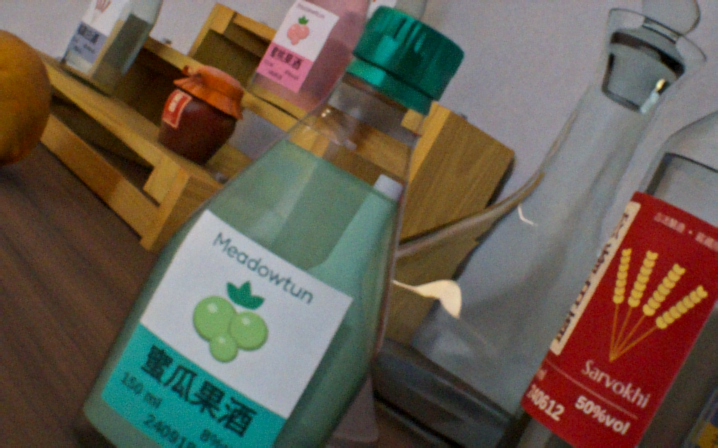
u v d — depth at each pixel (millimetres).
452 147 707
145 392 276
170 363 275
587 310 415
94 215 605
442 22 870
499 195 760
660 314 394
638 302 399
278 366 269
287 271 270
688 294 393
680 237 398
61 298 412
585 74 750
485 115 799
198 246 279
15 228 476
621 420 392
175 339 276
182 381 274
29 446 267
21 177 593
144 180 851
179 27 1144
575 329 416
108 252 534
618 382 395
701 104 676
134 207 627
